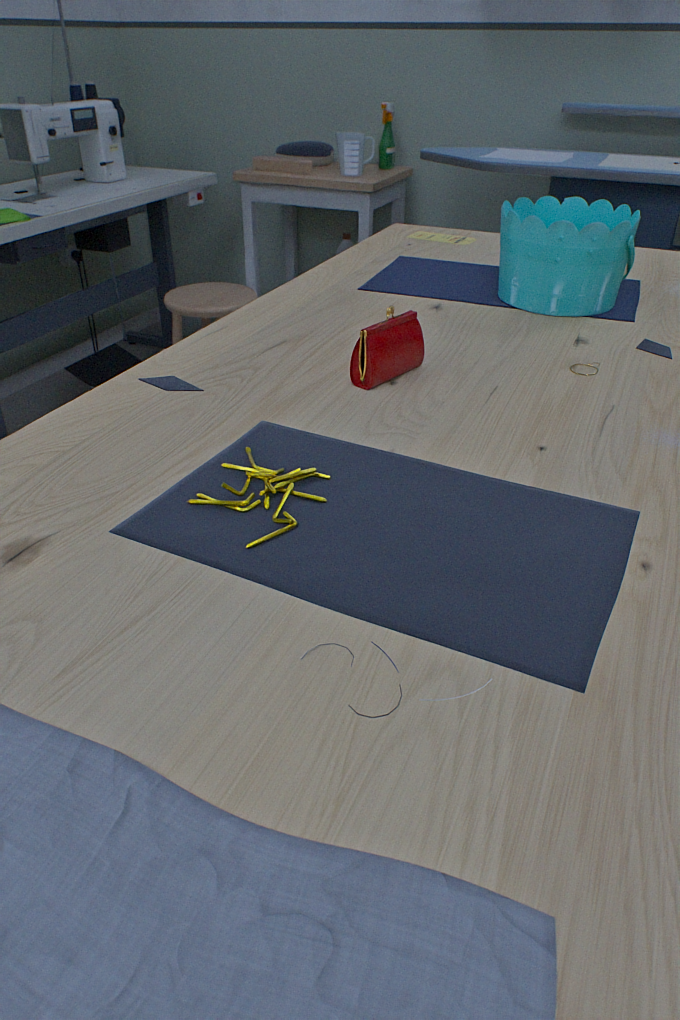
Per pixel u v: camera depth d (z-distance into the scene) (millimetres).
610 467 663
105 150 2683
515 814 366
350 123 2910
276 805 369
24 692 431
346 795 374
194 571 529
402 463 663
